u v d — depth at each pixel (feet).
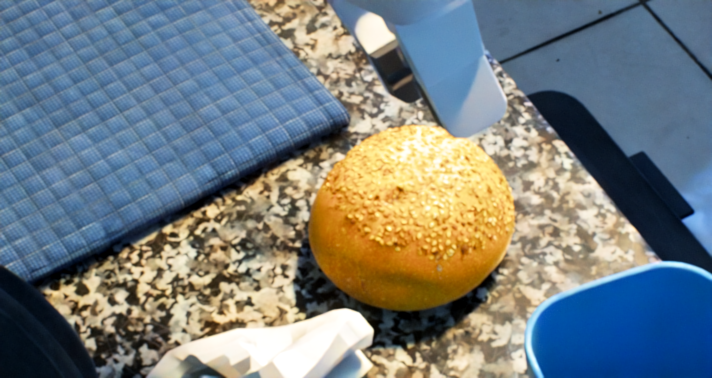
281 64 2.309
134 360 2.056
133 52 2.326
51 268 2.118
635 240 2.143
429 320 2.078
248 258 2.146
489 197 2.072
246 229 2.174
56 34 2.357
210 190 2.192
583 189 2.196
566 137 5.053
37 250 2.127
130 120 2.249
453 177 2.065
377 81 2.325
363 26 1.752
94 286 2.127
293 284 2.118
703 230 6.088
